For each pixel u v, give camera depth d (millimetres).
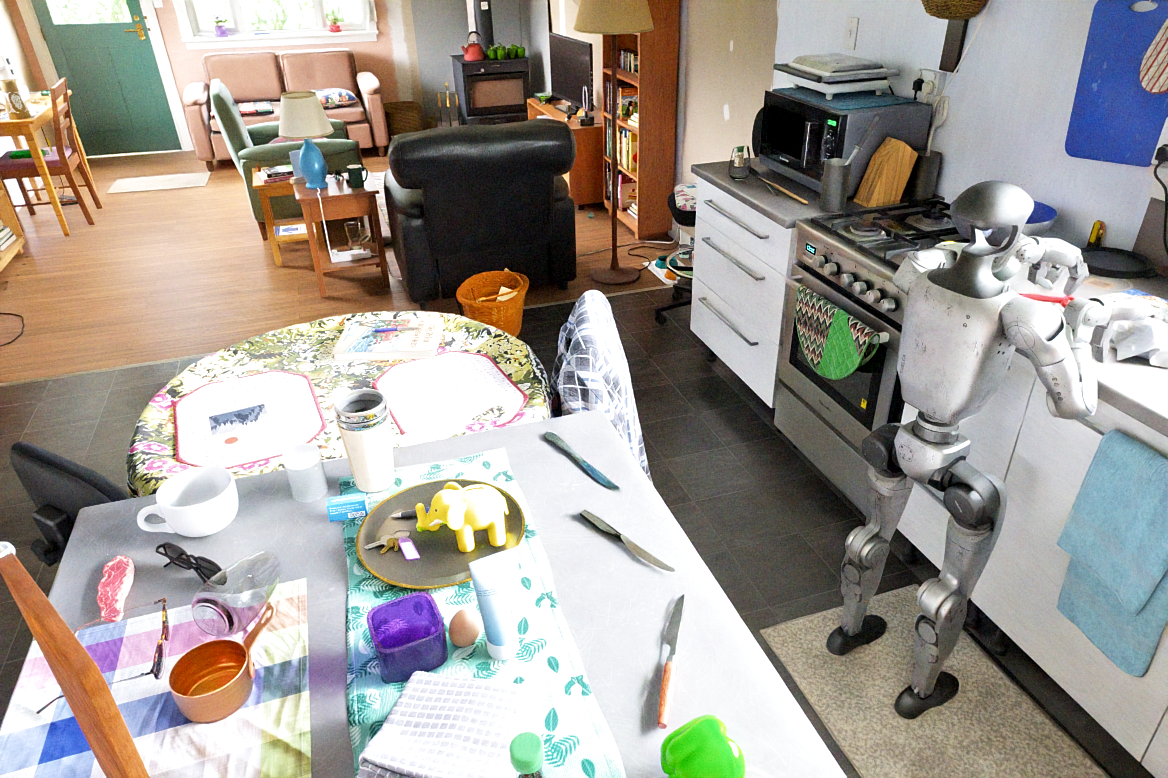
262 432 1864
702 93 4469
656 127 4808
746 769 939
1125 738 1781
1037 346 1498
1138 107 2122
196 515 1267
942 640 1911
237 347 2218
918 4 2813
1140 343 1704
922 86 2780
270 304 4380
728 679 1049
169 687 1056
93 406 3473
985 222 1481
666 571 1224
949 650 1962
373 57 7534
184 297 4480
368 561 1237
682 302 4037
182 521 1269
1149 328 1702
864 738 2000
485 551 1261
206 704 985
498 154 3865
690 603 1166
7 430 3320
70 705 880
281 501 1392
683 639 1108
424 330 2263
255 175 4770
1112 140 2203
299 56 6992
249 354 2203
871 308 2432
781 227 2769
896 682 2143
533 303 4334
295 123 4060
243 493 1414
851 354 2397
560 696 1029
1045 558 1897
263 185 4605
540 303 4332
